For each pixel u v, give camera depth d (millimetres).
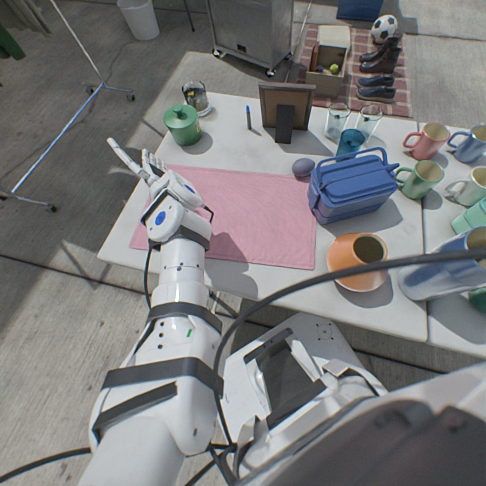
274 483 118
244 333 1281
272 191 796
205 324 375
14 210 1660
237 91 2156
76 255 1502
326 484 93
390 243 709
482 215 619
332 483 92
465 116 1947
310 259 690
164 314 367
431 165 731
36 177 1782
